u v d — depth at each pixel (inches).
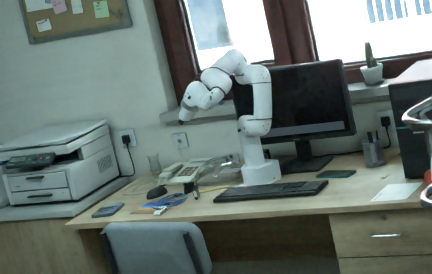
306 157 164.36
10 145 182.33
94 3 182.06
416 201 133.21
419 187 138.78
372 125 164.84
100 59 185.70
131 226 137.88
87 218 162.77
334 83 156.74
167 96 182.38
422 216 134.25
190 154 182.76
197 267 132.82
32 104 196.15
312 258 177.42
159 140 184.97
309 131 161.07
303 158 164.67
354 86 165.72
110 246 141.86
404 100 139.91
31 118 197.30
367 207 136.70
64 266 178.81
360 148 167.02
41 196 180.30
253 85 152.94
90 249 165.82
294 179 157.42
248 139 157.05
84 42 186.23
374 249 138.97
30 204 183.64
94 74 187.31
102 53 185.11
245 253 180.30
